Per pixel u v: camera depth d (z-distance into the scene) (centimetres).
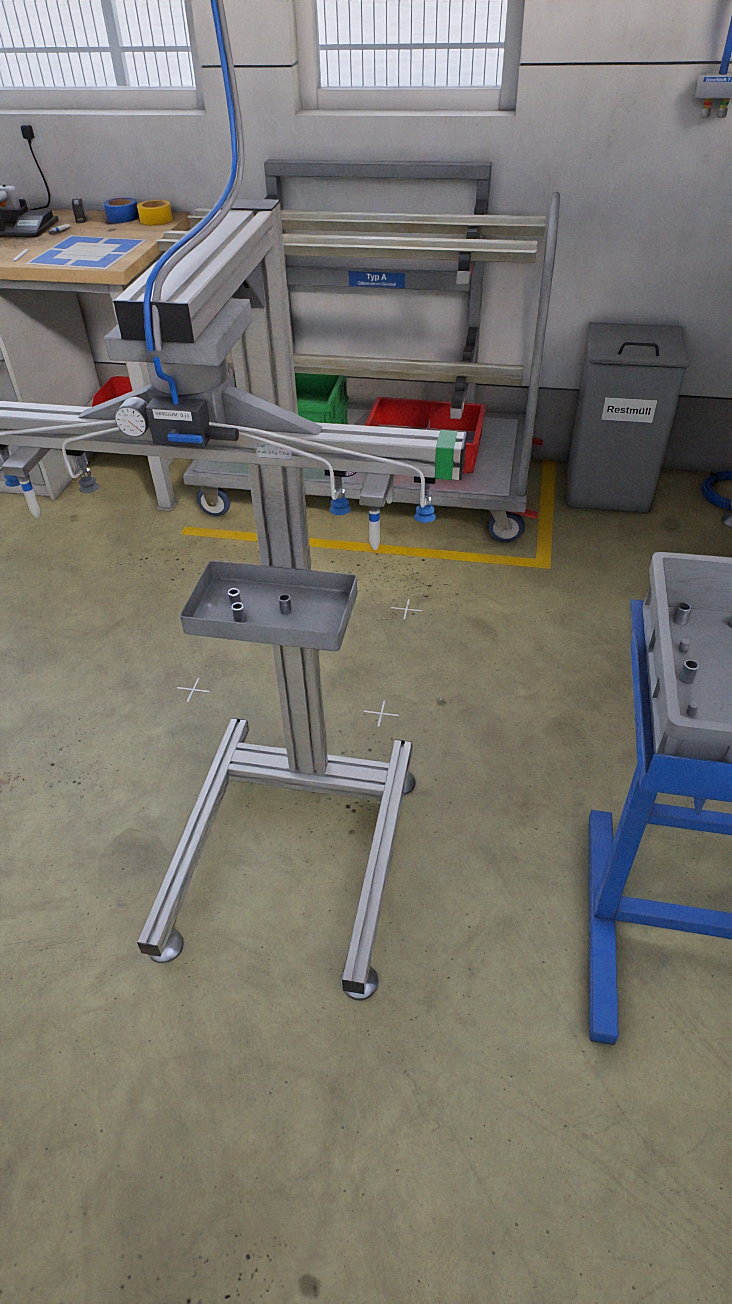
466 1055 164.9
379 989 175.3
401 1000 173.4
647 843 199.2
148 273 100.4
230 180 113.6
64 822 209.5
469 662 247.0
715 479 312.6
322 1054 166.0
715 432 309.1
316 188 279.9
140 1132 156.7
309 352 319.8
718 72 238.0
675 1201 145.8
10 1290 139.8
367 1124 156.4
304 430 107.5
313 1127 156.3
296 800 212.0
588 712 230.8
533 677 241.5
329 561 286.0
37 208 300.4
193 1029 170.5
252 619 156.7
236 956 181.7
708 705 128.1
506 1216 145.0
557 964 178.0
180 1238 144.3
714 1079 160.2
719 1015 169.0
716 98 242.1
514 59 252.3
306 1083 162.1
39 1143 156.0
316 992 175.3
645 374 267.0
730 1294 136.2
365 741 225.8
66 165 291.1
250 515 308.5
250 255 112.3
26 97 287.0
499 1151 152.4
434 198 274.7
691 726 111.7
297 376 303.5
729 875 192.2
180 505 315.1
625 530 293.5
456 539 293.0
